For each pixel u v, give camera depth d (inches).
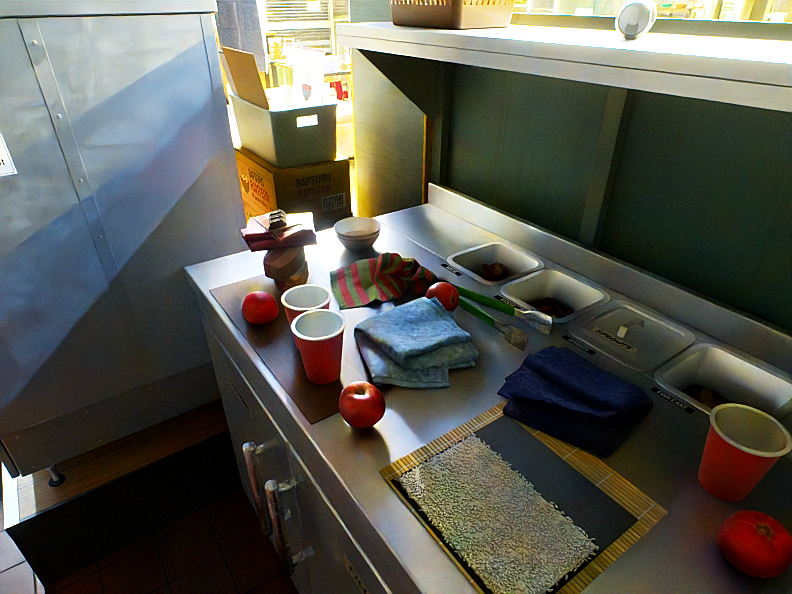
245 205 78.04
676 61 23.31
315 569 37.89
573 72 27.75
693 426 27.34
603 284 40.35
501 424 27.28
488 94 49.91
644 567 20.65
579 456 25.45
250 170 70.98
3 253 40.21
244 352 33.49
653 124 37.57
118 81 39.69
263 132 64.94
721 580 20.19
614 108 38.57
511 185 51.04
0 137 37.00
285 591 53.62
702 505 23.14
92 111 39.55
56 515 51.09
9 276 41.12
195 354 54.11
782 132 31.25
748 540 19.42
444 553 21.18
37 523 50.27
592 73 26.86
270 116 61.37
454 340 31.97
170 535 59.17
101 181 41.99
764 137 32.10
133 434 59.02
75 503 51.75
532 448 25.84
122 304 47.30
